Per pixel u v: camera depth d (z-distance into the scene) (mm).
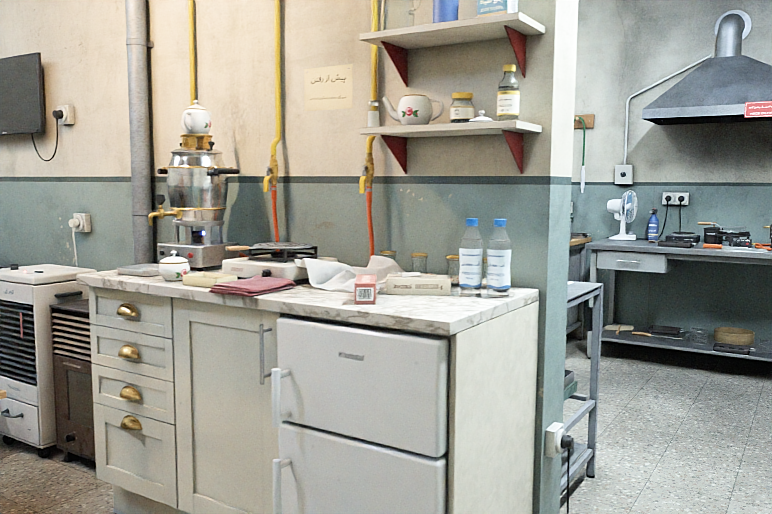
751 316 4660
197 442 2108
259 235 2615
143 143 2837
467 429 1656
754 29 4500
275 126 2490
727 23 4406
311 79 2414
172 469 2172
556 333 2121
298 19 2422
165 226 2900
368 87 2290
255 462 1980
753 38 4507
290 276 2059
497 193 2075
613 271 5053
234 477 2033
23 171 3438
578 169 5205
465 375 1627
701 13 4659
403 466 1643
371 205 2326
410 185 2236
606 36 5008
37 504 2522
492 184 2081
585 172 5178
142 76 2811
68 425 2841
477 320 1665
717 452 3056
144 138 2839
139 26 2785
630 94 4953
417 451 1619
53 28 3199
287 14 2447
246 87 2583
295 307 1782
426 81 2171
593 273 4615
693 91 4318
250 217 2632
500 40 2026
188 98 2756
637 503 2561
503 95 1911
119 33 2949
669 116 4318
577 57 5134
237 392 1994
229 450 2034
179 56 2763
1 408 3031
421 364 1590
